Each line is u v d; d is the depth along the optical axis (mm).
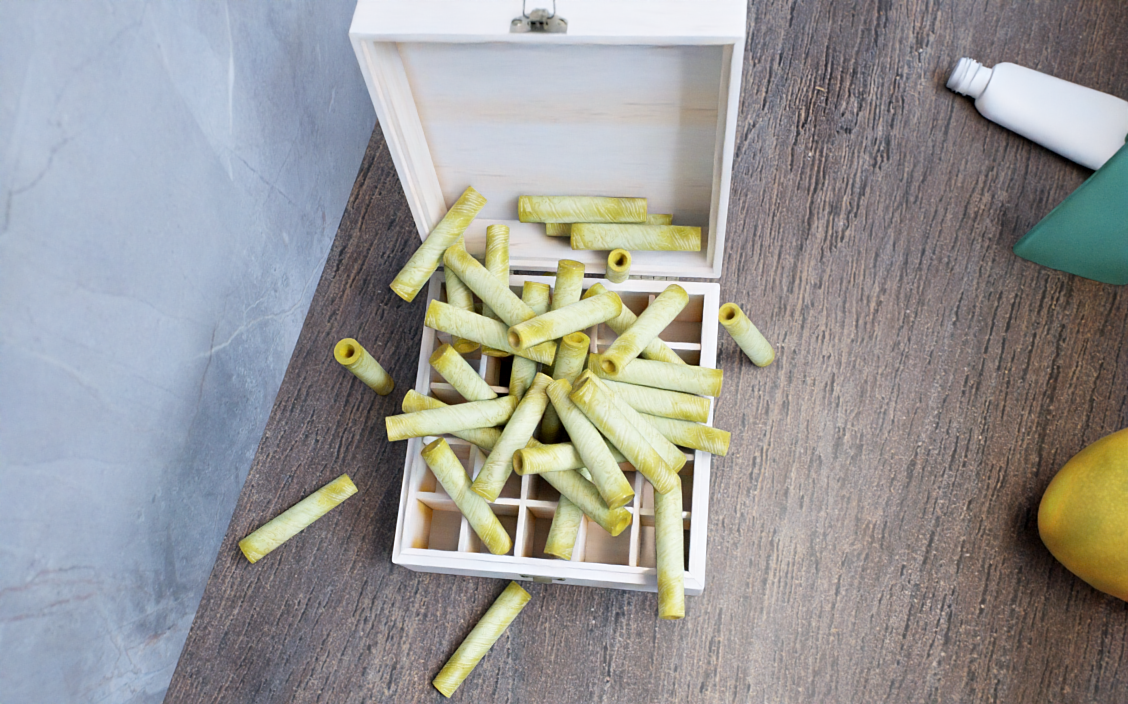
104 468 451
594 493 542
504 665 613
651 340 570
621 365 549
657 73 504
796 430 659
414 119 545
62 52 344
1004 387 672
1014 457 659
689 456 577
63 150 359
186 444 534
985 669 621
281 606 619
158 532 529
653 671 615
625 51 494
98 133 377
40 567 420
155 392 481
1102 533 566
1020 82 706
